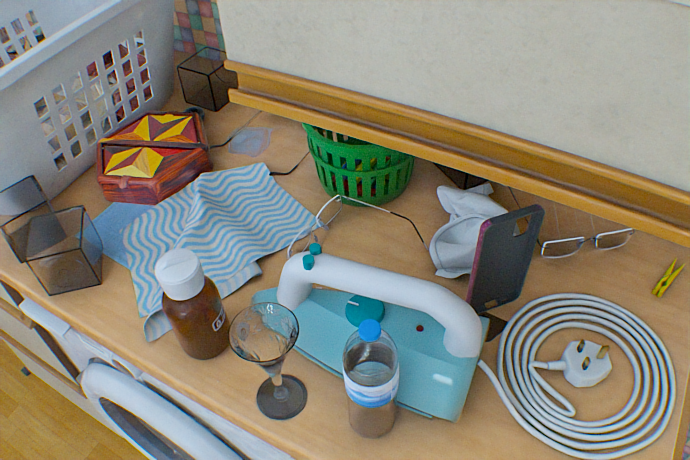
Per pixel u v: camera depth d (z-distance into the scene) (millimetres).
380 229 775
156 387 895
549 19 370
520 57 401
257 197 825
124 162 827
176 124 886
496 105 440
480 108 449
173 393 824
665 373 596
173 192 826
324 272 551
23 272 748
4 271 751
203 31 1080
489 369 572
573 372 590
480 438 568
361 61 476
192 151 832
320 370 632
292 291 589
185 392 634
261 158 890
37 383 1633
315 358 635
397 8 424
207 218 768
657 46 342
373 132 514
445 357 550
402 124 514
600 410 579
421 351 556
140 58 997
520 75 411
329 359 613
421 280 530
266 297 642
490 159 489
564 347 636
